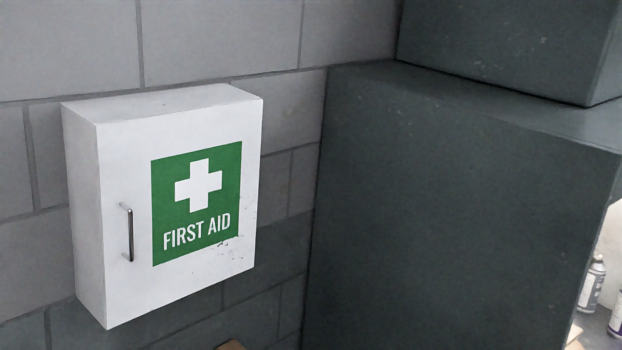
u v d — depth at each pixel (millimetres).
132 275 1060
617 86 1274
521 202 1102
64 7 951
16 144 972
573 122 1115
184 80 1148
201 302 1400
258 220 1441
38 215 1040
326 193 1504
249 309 1537
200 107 1044
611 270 1900
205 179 1100
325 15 1359
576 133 1051
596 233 1017
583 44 1187
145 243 1055
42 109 981
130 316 1091
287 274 1601
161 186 1034
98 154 930
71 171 1028
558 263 1077
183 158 1047
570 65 1212
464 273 1234
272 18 1251
